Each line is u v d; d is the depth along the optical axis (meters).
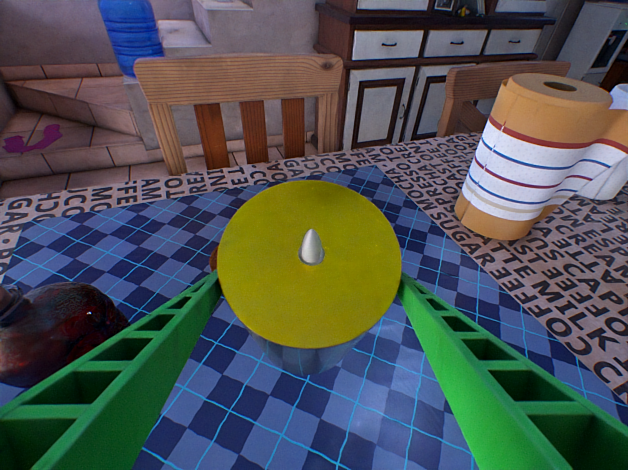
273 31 1.959
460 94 0.888
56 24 2.111
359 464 0.301
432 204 0.630
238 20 1.853
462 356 0.077
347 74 1.856
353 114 2.018
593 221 0.622
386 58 1.866
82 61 2.280
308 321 0.116
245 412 0.328
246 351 0.377
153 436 0.307
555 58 3.017
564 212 0.639
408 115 2.213
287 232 0.132
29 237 0.493
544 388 0.069
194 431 0.313
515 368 0.073
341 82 1.914
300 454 0.304
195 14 2.281
